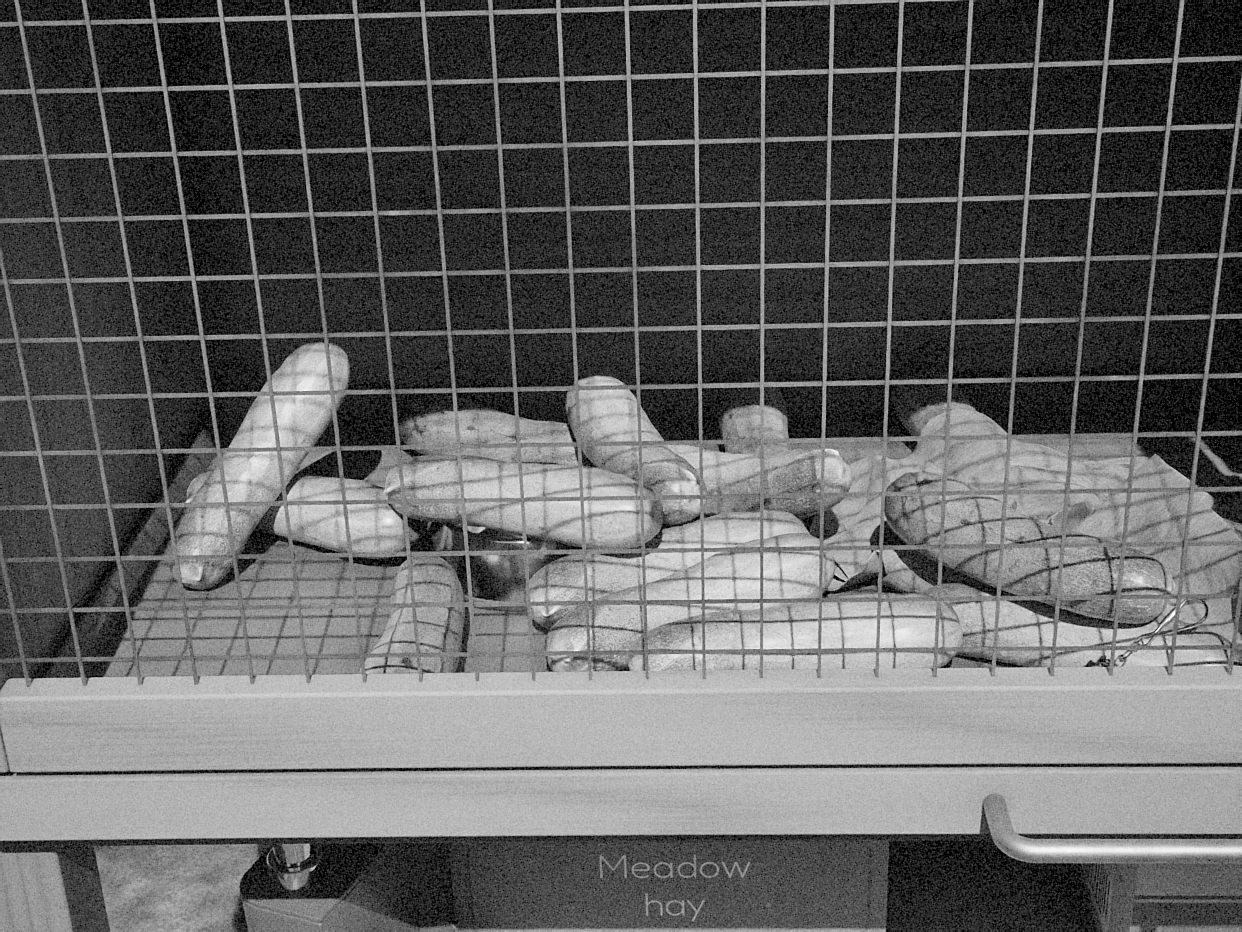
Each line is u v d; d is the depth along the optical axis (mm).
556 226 1150
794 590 900
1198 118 1104
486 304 1176
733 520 949
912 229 1142
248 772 766
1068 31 1084
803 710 736
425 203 1147
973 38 1088
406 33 1100
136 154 654
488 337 1186
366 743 752
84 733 755
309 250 1164
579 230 1151
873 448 1138
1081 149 1115
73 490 920
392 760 755
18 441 847
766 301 1167
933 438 691
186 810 773
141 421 1034
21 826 780
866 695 732
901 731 739
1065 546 710
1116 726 733
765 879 1008
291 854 929
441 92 1115
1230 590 906
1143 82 1096
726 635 852
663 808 763
